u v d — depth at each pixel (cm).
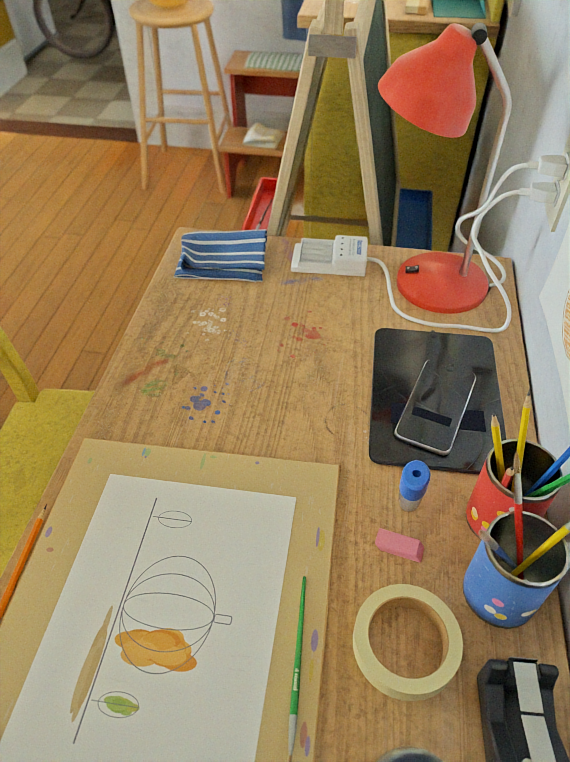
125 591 63.1
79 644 59.5
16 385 116.4
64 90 332.1
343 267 99.3
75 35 390.6
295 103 97.1
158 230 239.9
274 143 238.6
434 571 65.5
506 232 112.3
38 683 57.1
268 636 59.9
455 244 179.6
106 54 367.9
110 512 69.5
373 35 115.1
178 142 285.8
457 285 95.2
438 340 88.8
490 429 77.6
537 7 109.0
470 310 94.5
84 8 427.6
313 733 54.3
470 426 77.9
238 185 263.0
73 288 215.6
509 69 128.4
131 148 286.4
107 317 204.9
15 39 336.4
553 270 80.1
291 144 102.3
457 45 70.9
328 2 85.8
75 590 63.2
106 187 262.4
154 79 265.4
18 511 102.5
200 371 85.9
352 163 168.4
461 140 158.7
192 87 267.1
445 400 79.9
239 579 63.9
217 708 55.6
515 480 56.6
